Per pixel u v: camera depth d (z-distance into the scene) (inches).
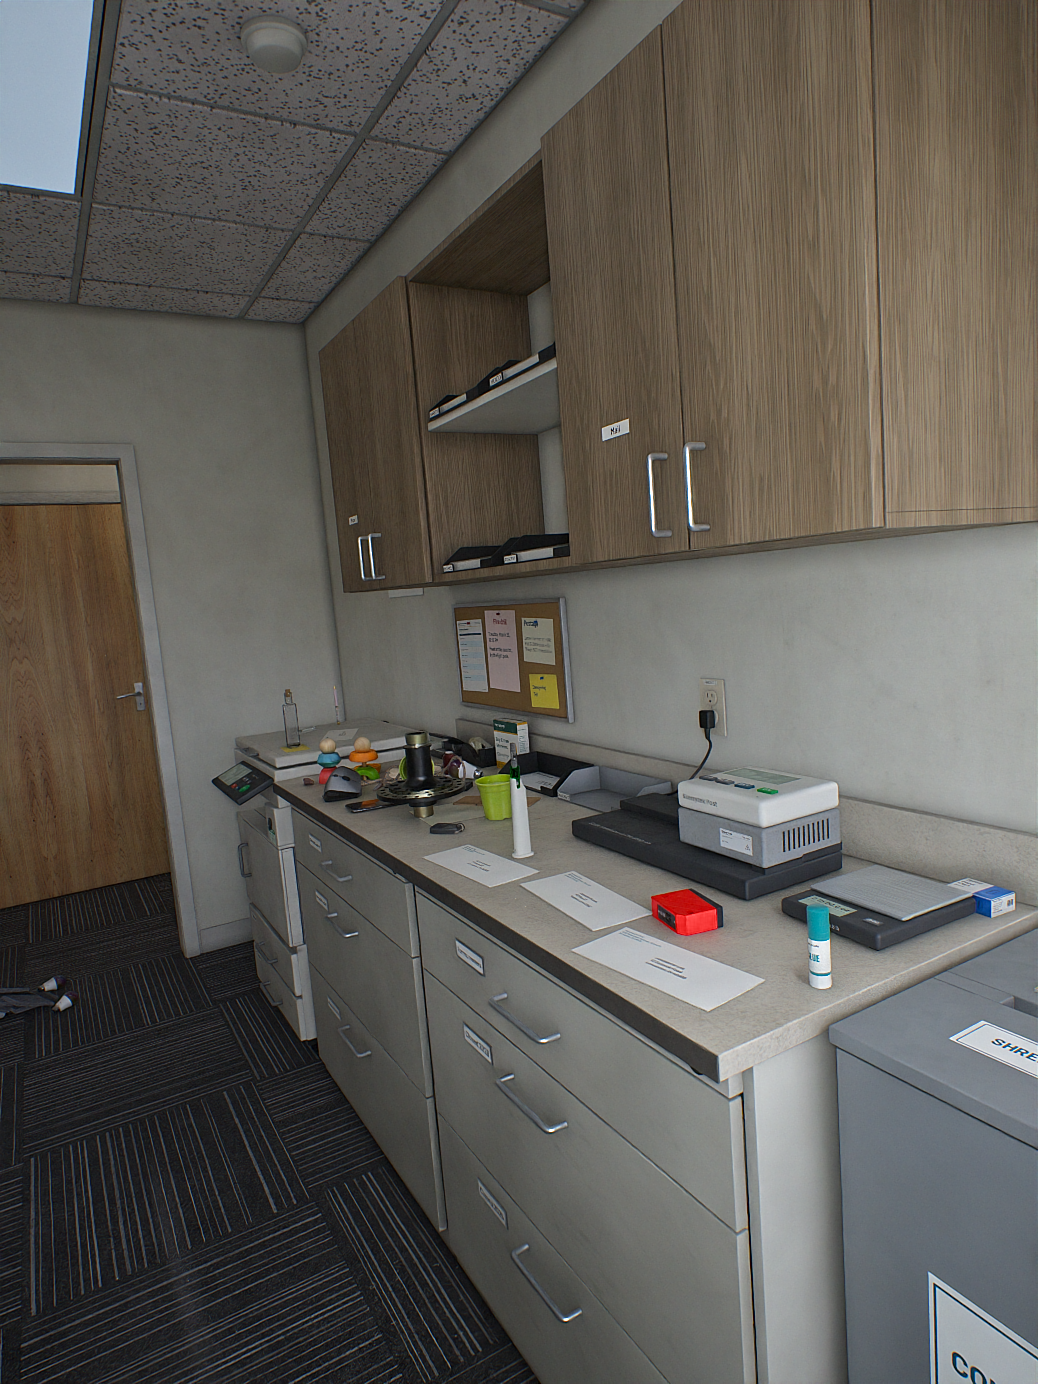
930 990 39.29
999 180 40.13
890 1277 35.98
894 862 54.13
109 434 129.20
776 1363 38.16
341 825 76.03
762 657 62.70
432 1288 68.68
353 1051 83.04
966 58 38.34
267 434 140.91
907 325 37.51
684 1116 39.54
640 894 53.23
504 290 80.31
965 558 48.29
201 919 140.71
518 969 52.50
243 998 123.24
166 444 133.29
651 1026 38.29
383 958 75.38
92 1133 93.35
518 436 82.85
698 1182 39.27
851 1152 36.96
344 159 91.32
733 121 41.16
